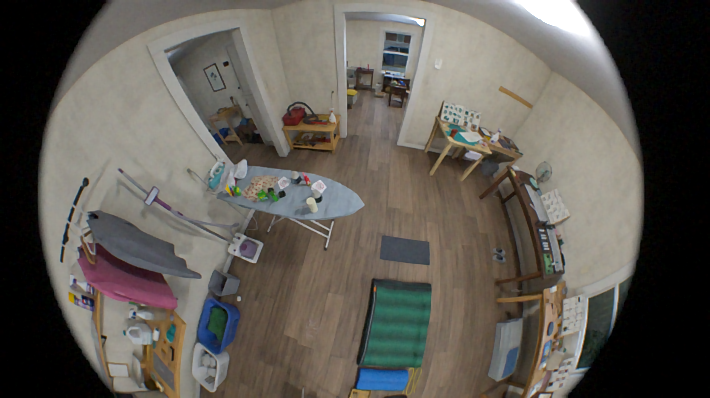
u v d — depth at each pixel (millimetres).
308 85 1978
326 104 2222
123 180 363
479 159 1600
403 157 2391
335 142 2509
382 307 1191
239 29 820
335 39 1341
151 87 388
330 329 1125
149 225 577
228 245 1459
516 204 1502
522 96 1018
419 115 1999
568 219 538
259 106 1679
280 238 1679
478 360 663
